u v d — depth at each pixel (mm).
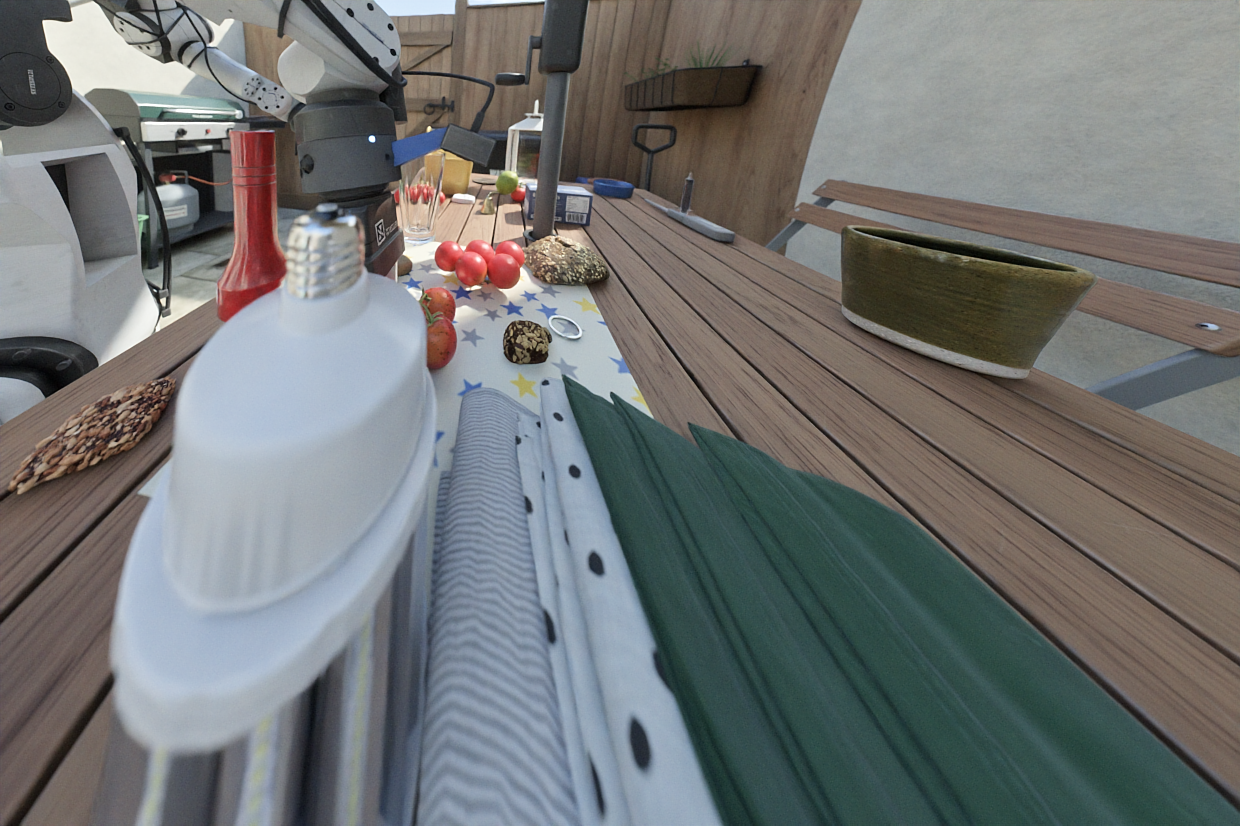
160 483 109
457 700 120
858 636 152
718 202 1350
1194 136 619
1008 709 154
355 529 91
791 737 121
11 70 357
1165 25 648
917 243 386
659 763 107
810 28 1087
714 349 315
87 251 442
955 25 810
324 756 102
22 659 154
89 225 438
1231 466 306
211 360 103
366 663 100
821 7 1059
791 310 399
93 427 212
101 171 433
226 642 83
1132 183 645
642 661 118
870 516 193
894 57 882
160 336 294
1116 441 307
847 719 134
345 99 234
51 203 352
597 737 114
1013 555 215
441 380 249
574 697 121
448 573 143
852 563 172
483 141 232
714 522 165
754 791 103
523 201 809
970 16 796
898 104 860
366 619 97
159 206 488
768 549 167
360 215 225
